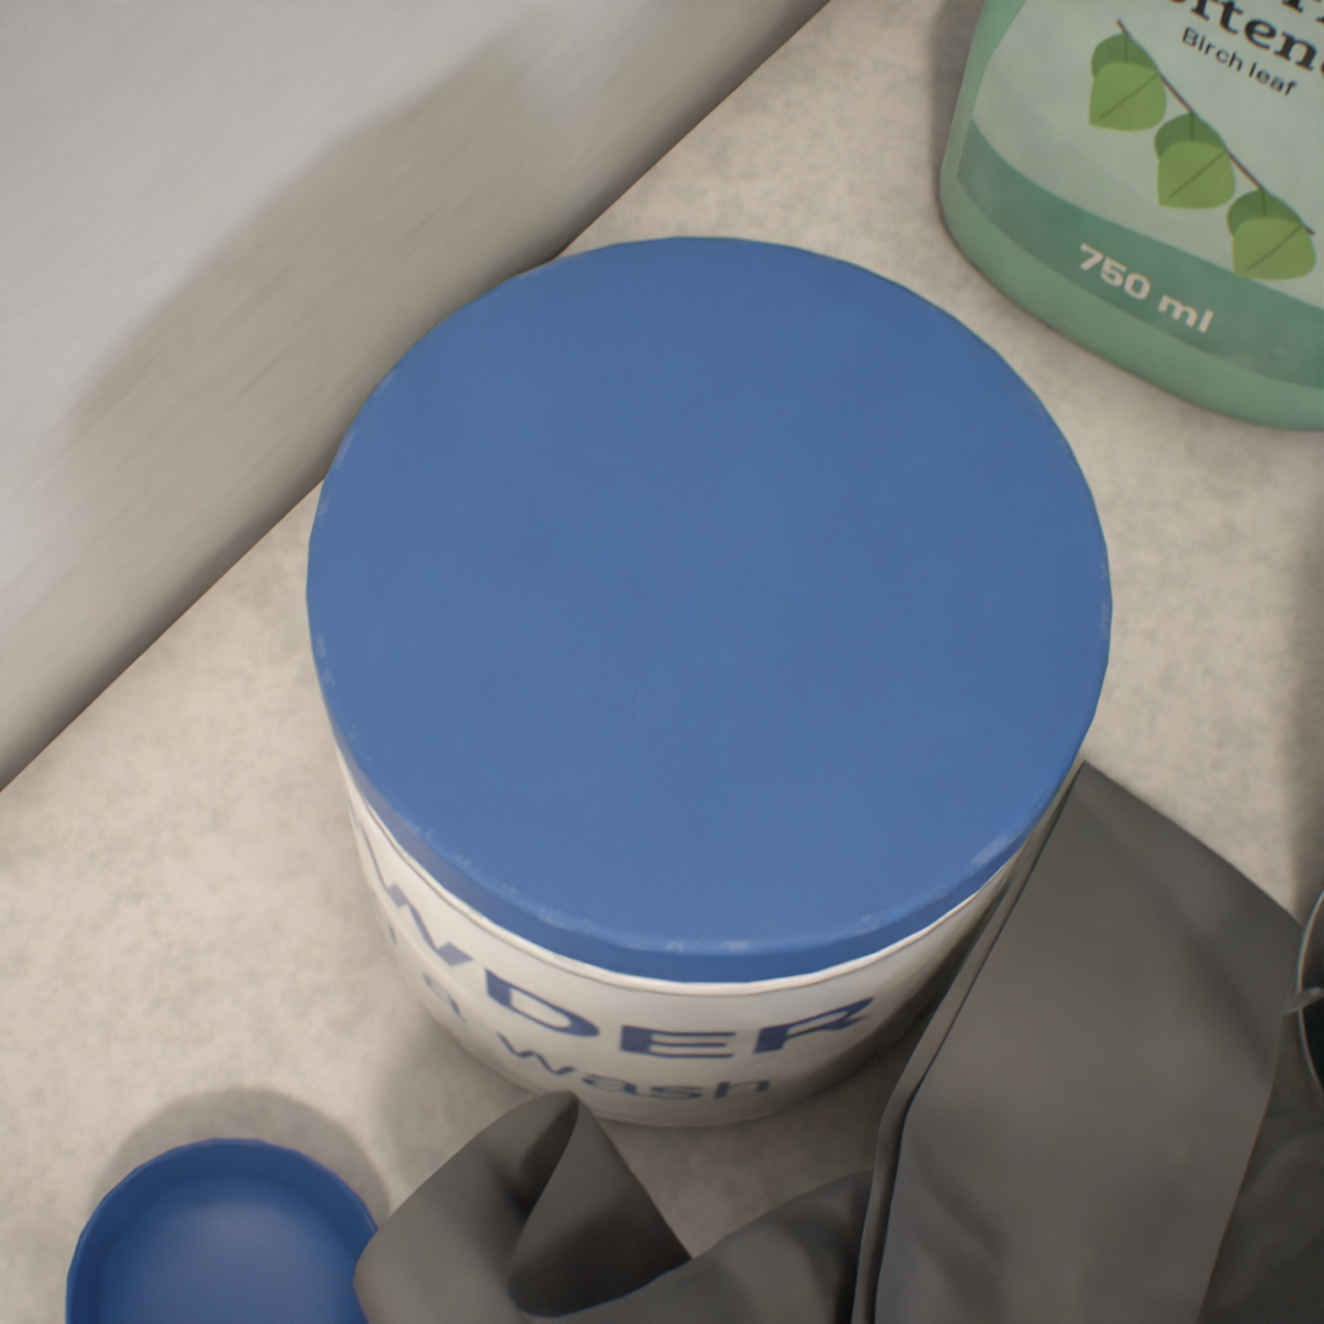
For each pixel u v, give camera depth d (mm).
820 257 357
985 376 349
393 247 427
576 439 342
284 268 399
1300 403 453
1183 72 395
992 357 351
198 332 389
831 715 325
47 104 314
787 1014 344
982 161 450
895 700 327
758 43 504
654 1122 401
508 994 357
